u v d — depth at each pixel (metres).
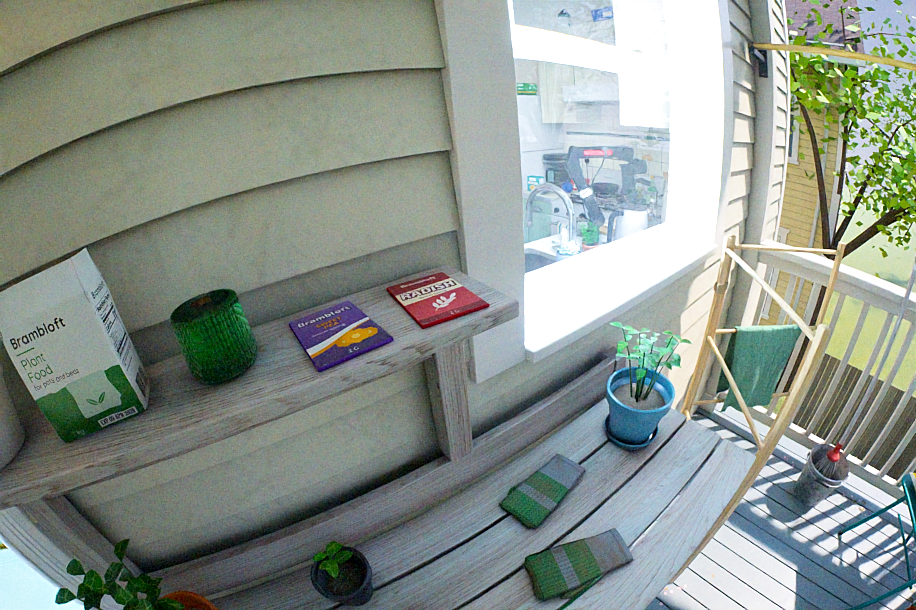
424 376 0.566
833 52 0.620
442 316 0.365
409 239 0.474
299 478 0.501
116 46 0.211
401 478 0.569
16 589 0.262
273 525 0.503
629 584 0.418
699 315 1.219
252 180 0.345
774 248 0.937
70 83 0.194
